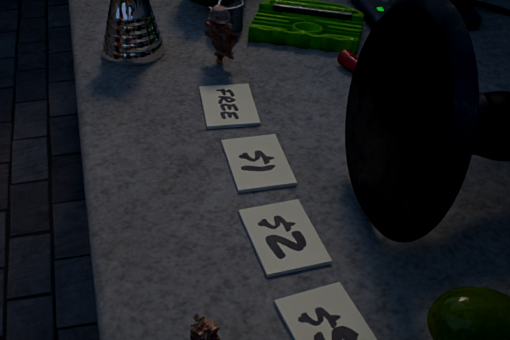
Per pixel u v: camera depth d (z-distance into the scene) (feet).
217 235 1.536
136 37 2.104
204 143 1.817
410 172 1.358
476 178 1.726
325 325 1.325
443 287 1.424
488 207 1.635
